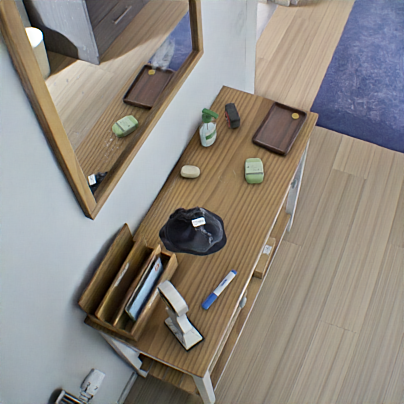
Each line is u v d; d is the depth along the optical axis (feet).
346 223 7.678
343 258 7.306
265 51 10.139
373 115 9.024
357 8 11.025
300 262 7.289
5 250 2.777
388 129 8.815
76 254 3.687
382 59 9.957
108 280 4.159
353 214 7.774
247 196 4.918
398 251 7.339
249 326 6.690
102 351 4.825
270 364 6.338
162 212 4.817
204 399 5.520
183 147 5.284
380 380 6.116
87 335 4.334
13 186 2.694
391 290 6.947
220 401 6.027
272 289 7.033
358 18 10.793
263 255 6.542
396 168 8.303
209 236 4.439
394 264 7.207
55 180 3.110
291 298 6.937
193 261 4.492
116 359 5.326
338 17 10.834
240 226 4.712
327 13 10.922
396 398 5.938
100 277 3.978
